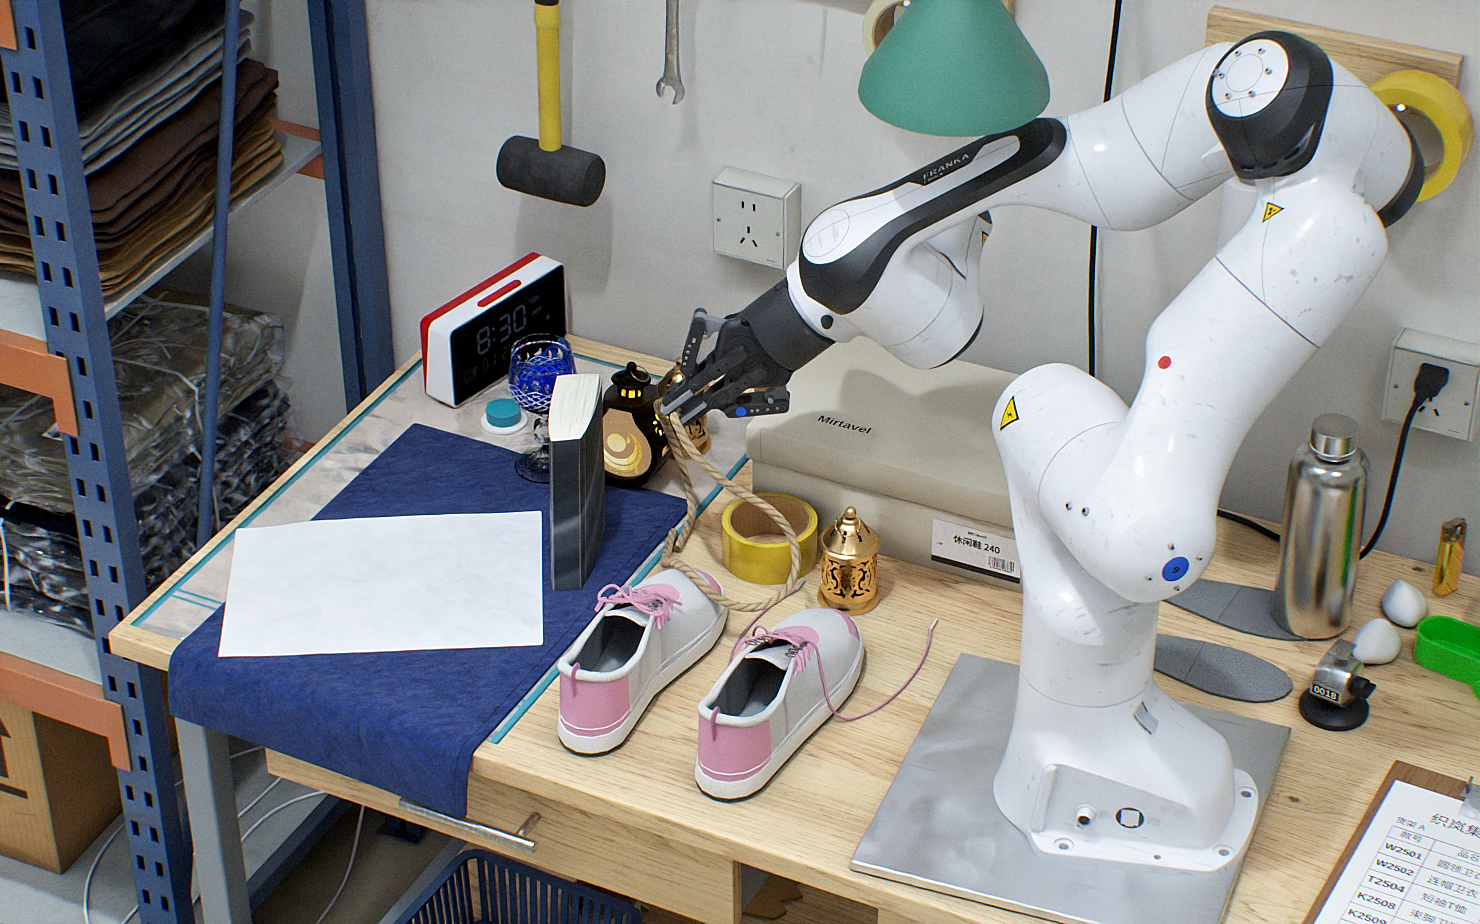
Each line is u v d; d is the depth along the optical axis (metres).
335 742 2.744
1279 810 2.617
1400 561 2.913
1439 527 2.908
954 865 2.545
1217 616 2.838
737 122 3.036
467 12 3.120
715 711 2.577
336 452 3.077
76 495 2.988
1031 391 2.457
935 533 2.882
